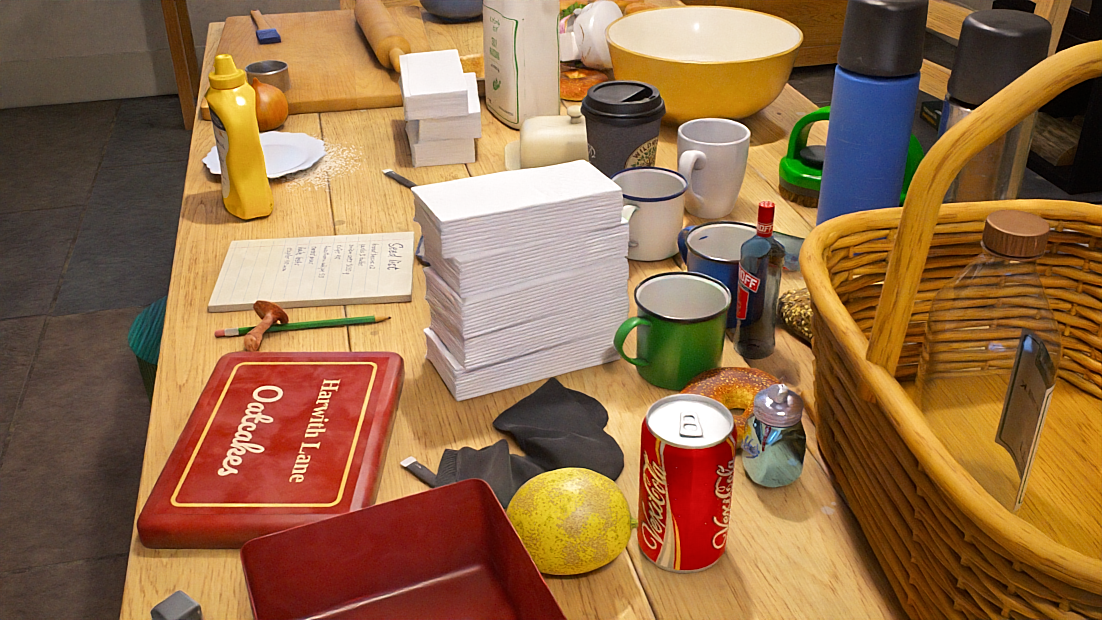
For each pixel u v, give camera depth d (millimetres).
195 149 1501
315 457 869
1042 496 832
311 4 3977
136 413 2268
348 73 1711
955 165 639
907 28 1044
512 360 974
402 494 862
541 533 742
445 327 970
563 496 747
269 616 732
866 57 1063
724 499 757
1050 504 824
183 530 803
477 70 1732
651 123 1207
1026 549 567
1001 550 598
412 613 750
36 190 3270
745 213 1300
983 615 637
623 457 897
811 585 771
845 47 1082
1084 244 1013
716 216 1285
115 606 1796
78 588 1833
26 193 3251
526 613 716
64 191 3260
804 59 3991
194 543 808
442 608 754
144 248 2927
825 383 845
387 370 977
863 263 916
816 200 1304
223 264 1186
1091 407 931
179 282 1171
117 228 3036
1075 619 579
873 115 1085
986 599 631
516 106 1523
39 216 3111
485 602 758
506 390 986
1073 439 892
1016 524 576
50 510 2007
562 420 934
